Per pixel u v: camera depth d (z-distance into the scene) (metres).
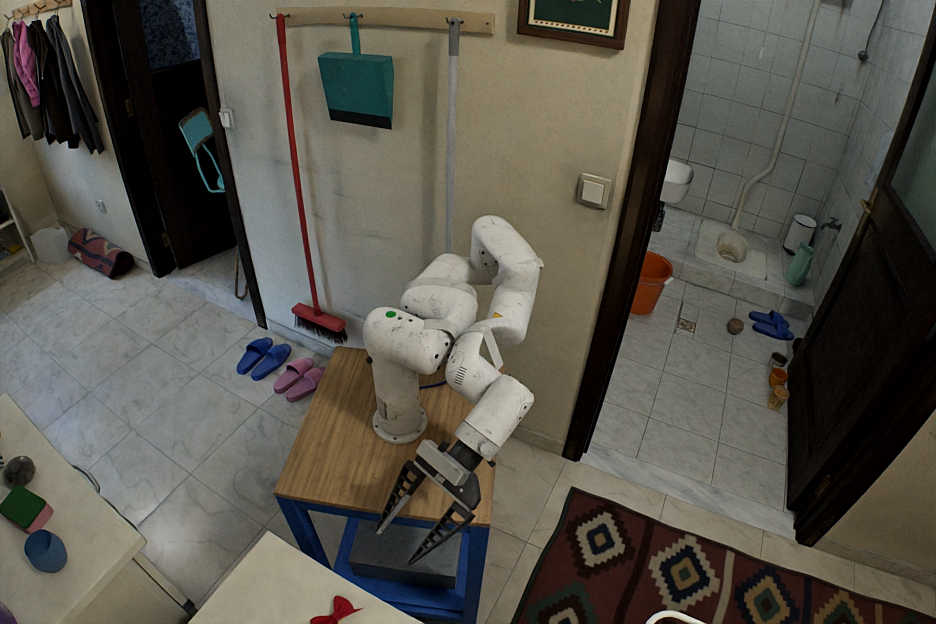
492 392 0.822
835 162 2.838
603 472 1.927
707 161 3.290
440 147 1.470
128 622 0.725
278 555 0.865
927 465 1.226
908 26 1.821
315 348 2.377
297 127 1.676
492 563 1.622
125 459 1.825
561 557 1.637
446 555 1.389
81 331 2.425
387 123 1.448
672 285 2.975
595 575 1.586
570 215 1.402
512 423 0.812
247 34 1.536
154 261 2.766
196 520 1.658
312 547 1.140
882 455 1.285
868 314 1.566
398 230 1.731
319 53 1.461
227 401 2.121
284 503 1.015
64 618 0.582
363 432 1.131
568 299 1.566
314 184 1.793
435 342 0.920
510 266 0.991
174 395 2.123
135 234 2.726
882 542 1.459
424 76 1.357
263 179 1.908
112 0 1.897
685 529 1.722
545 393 1.841
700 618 1.448
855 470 1.391
